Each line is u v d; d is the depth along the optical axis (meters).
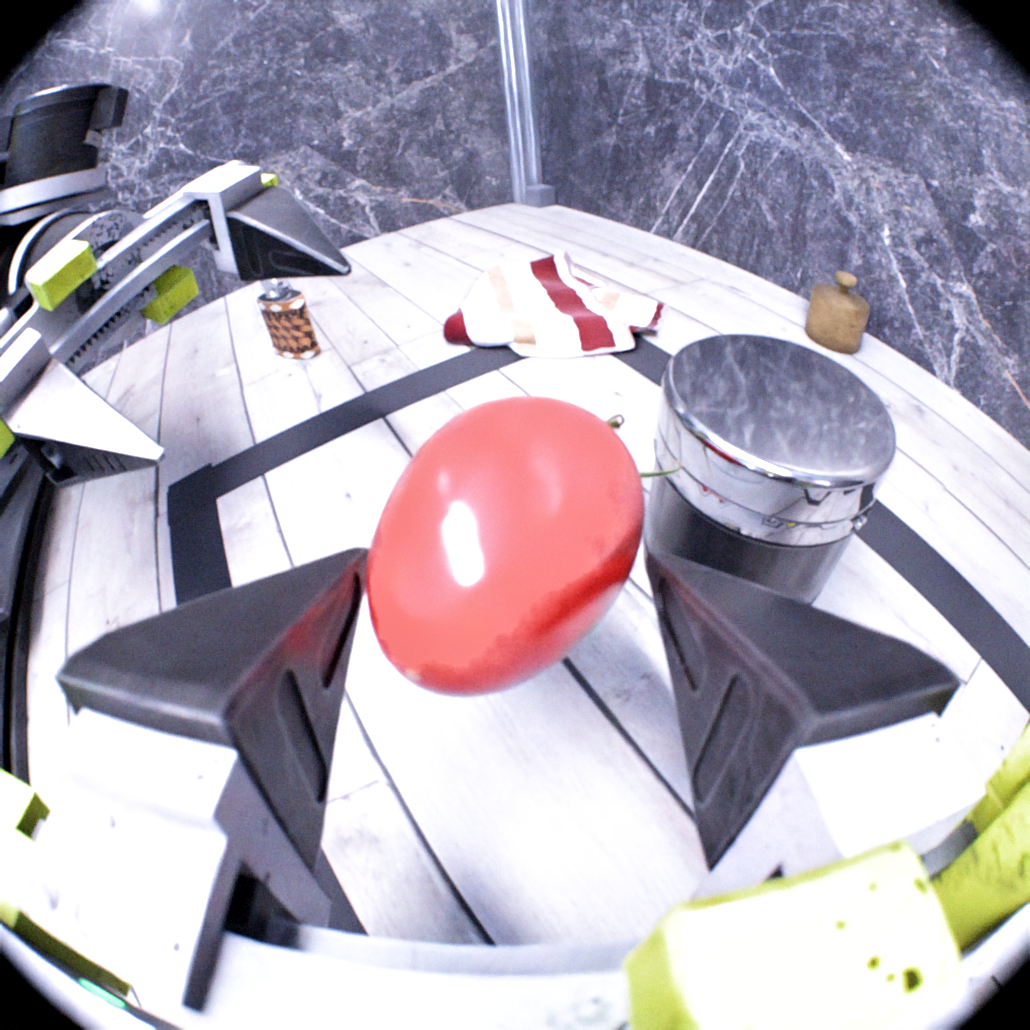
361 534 0.211
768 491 0.113
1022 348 0.192
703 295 0.351
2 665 0.141
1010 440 0.223
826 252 0.308
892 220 0.240
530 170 0.550
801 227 0.315
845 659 0.050
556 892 0.114
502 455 0.080
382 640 0.075
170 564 0.207
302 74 0.348
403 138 0.463
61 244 0.102
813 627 0.060
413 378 0.291
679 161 0.378
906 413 0.244
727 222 0.376
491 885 0.117
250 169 0.145
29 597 0.190
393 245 0.497
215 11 0.234
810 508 0.112
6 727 0.127
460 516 0.074
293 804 0.050
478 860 0.122
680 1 0.246
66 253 0.099
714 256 0.412
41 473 0.228
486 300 0.331
